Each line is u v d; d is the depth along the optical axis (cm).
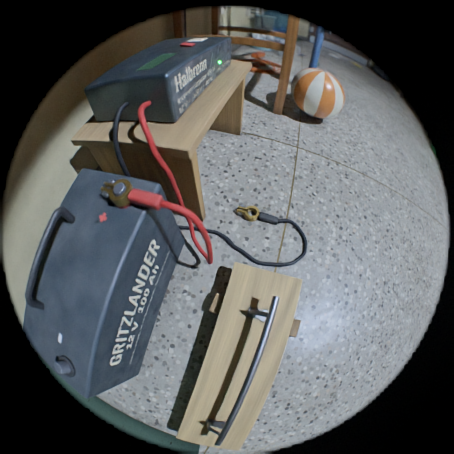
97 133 25.8
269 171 52.1
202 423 24.0
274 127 59.9
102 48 23.3
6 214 18.6
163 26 35.1
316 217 46.9
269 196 48.9
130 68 20.5
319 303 38.8
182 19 33.5
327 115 53.9
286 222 46.2
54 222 19.3
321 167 53.5
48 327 16.9
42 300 18.4
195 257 42.9
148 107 23.1
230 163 52.9
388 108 83.2
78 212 23.9
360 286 39.8
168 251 35.2
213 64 27.4
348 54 141.9
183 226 44.6
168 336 36.2
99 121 27.4
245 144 56.0
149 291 30.8
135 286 25.5
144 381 31.5
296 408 28.7
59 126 26.1
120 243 22.2
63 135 28.4
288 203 48.2
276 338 31.5
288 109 65.3
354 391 28.6
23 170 20.8
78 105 28.4
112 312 20.5
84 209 24.1
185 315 38.0
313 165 53.6
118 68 21.5
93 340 17.3
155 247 29.3
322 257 42.9
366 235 45.1
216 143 56.1
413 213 48.6
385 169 55.7
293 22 27.9
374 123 69.0
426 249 43.0
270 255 43.1
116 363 22.1
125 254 21.8
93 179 26.2
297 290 35.0
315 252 43.4
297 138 58.1
